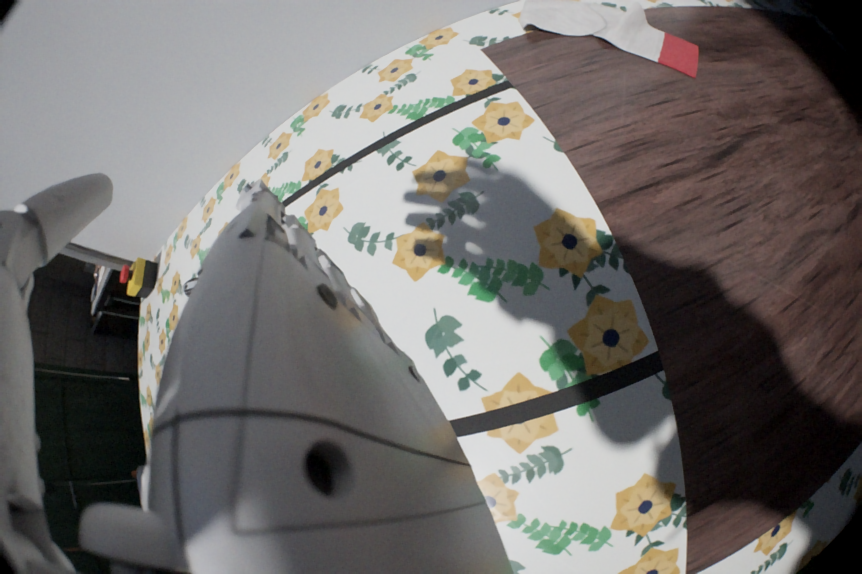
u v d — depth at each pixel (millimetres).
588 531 122
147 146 278
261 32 217
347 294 96
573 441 144
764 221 105
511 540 140
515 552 136
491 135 211
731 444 93
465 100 229
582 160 176
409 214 225
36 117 107
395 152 247
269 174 330
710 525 81
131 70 169
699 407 112
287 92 311
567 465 141
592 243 165
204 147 335
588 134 177
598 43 185
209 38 194
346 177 265
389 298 216
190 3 143
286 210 293
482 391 174
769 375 89
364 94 291
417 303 206
